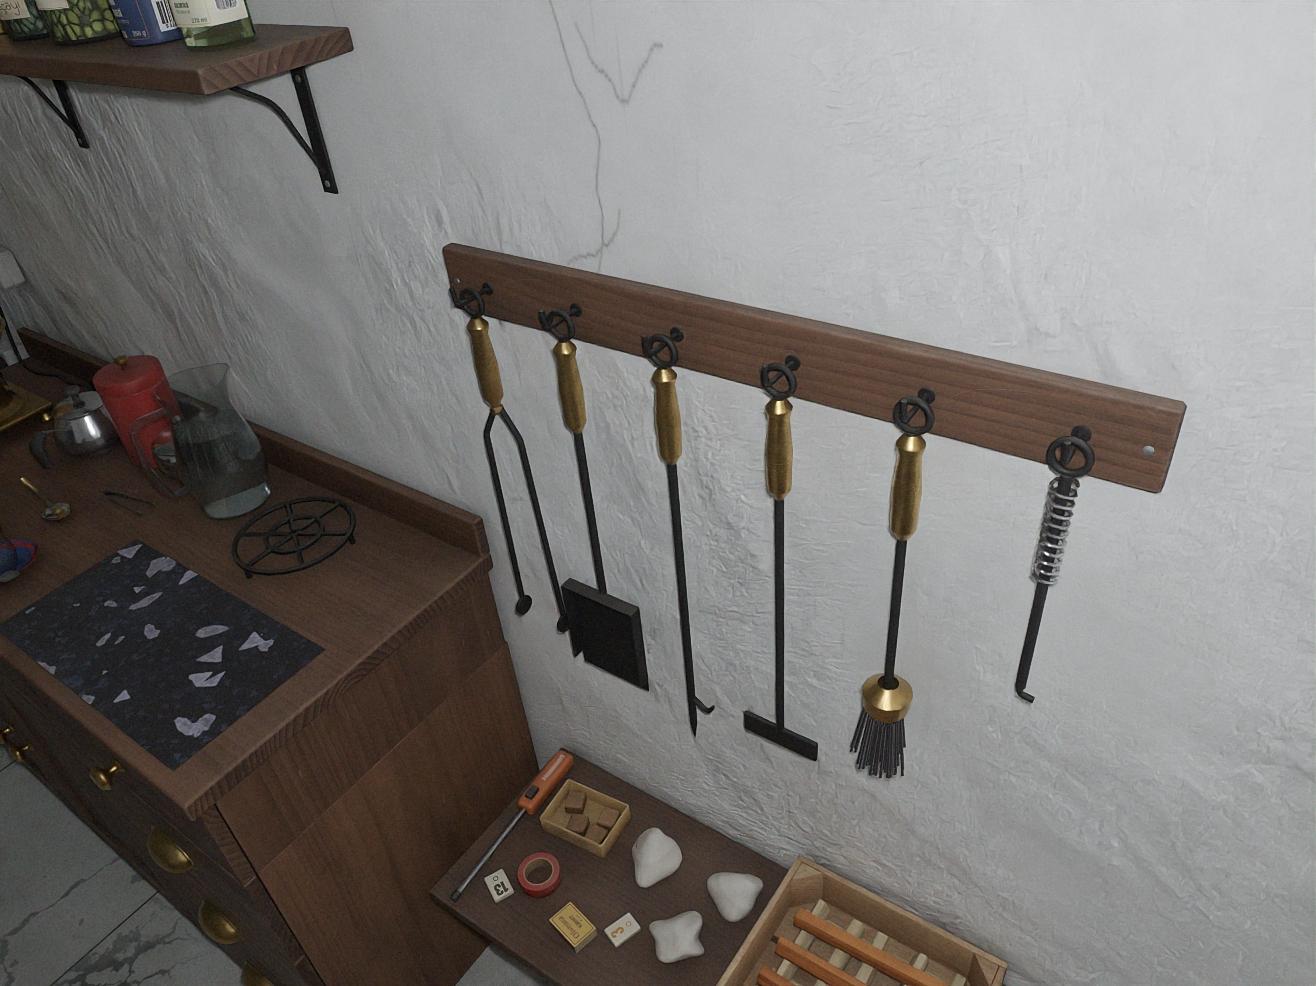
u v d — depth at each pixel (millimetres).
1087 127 579
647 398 940
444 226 978
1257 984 881
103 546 1336
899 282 712
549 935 1215
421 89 892
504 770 1459
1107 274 619
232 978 1670
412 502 1271
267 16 964
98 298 1596
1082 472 654
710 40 694
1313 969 831
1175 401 630
